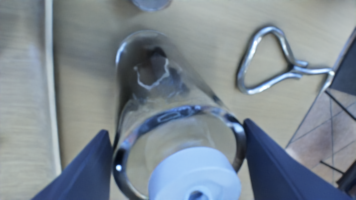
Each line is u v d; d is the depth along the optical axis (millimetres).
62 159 224
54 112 178
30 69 169
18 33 155
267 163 68
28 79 173
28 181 221
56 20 161
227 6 190
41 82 173
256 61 225
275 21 208
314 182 54
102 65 187
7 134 190
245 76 231
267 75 237
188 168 64
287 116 277
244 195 340
